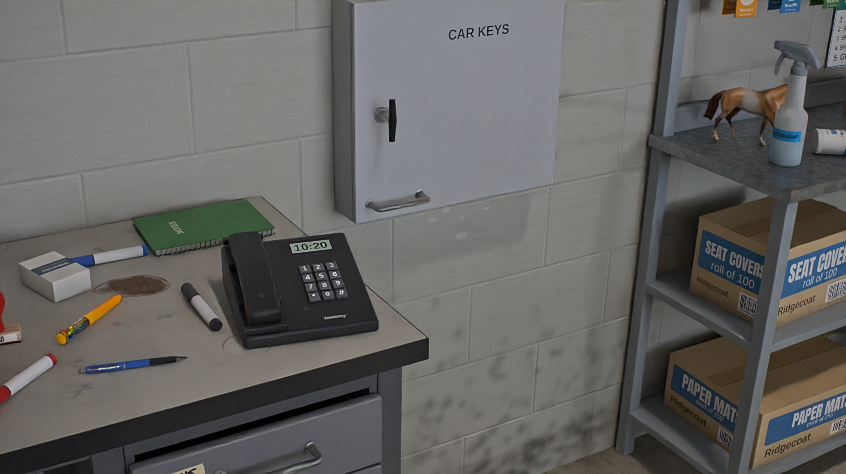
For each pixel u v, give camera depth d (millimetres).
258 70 1770
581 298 2415
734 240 2254
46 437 1136
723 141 2274
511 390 2404
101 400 1209
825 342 2629
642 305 2471
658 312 2585
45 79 1584
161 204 1766
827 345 2614
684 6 2180
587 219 2328
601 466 2610
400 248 2075
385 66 1792
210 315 1382
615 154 2299
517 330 2341
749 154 2192
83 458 1199
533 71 1970
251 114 1793
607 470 2595
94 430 1154
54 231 1681
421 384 2245
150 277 1524
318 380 1298
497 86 1937
